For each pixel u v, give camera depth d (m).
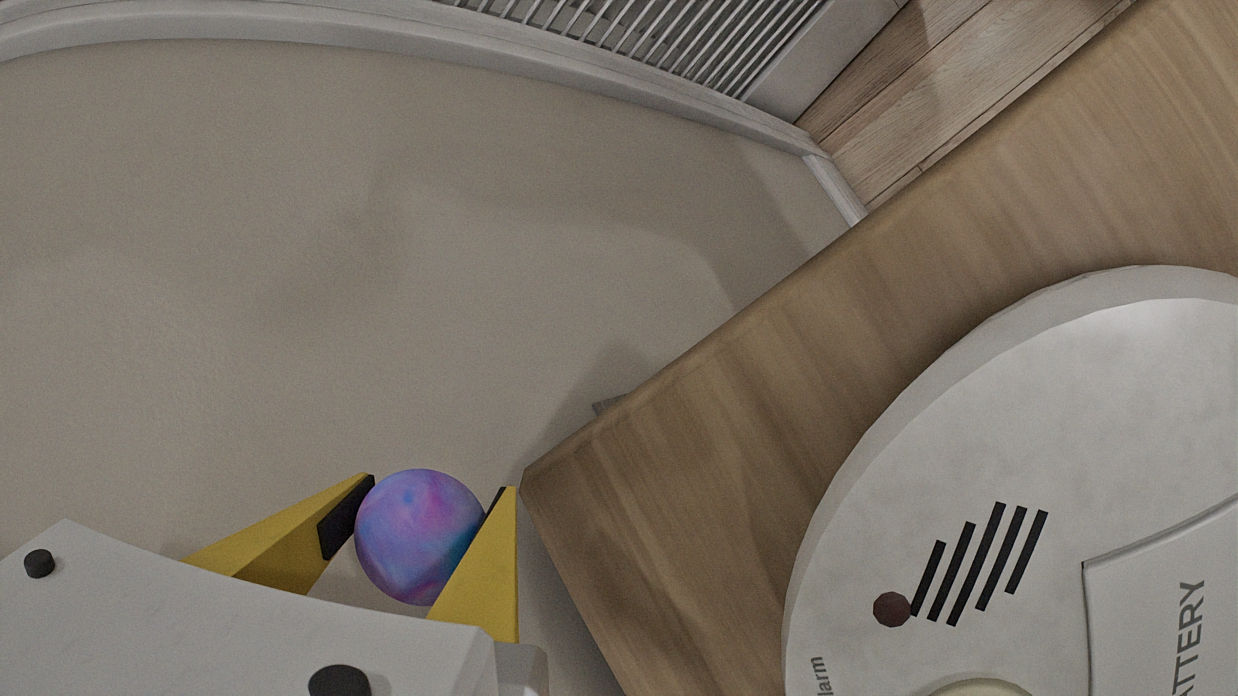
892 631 0.082
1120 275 0.057
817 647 0.091
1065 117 0.080
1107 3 0.487
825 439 0.128
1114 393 0.056
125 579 0.052
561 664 0.201
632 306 0.341
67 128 0.155
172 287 0.173
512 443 0.241
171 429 0.152
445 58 0.353
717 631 0.156
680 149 0.512
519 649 0.076
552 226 0.332
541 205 0.336
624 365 0.311
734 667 0.153
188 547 0.140
